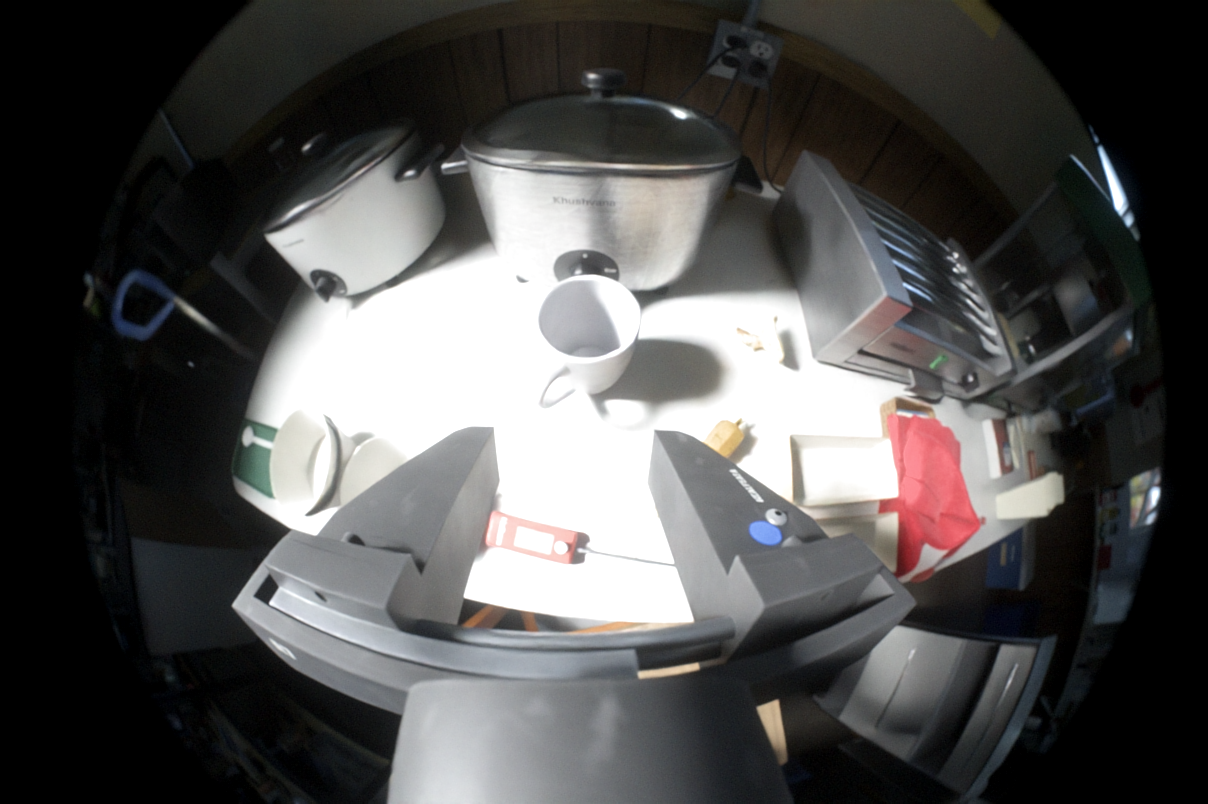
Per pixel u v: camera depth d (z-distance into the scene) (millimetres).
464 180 446
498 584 259
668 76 333
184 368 335
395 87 284
